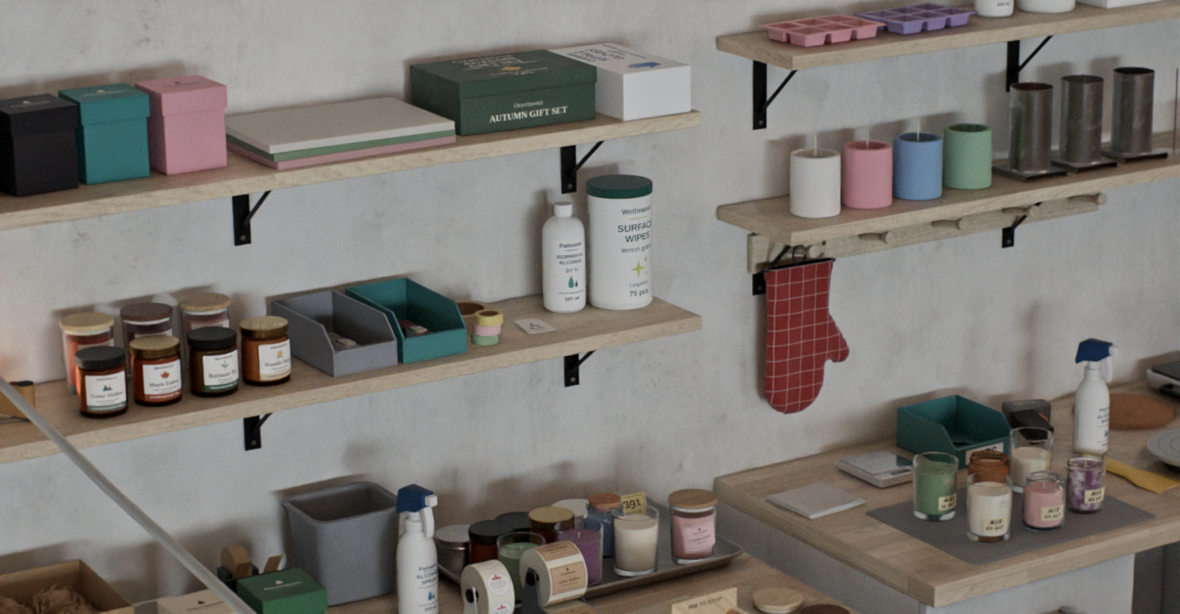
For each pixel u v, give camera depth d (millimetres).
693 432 4755
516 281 4489
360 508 4362
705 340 4723
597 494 4438
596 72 4223
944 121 4897
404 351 4142
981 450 4837
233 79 4134
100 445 4155
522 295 4502
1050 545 4452
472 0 4324
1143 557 5433
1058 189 4782
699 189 4643
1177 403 5161
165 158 3908
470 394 4492
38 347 4063
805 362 4762
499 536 4280
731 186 4678
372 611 4225
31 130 3780
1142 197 5203
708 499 4367
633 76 4218
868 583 4445
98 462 4160
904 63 4818
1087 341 4840
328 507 4333
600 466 4666
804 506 4630
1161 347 5323
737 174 4679
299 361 4165
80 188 3844
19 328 4040
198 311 4073
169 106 3885
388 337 4146
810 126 4739
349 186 4283
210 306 4074
